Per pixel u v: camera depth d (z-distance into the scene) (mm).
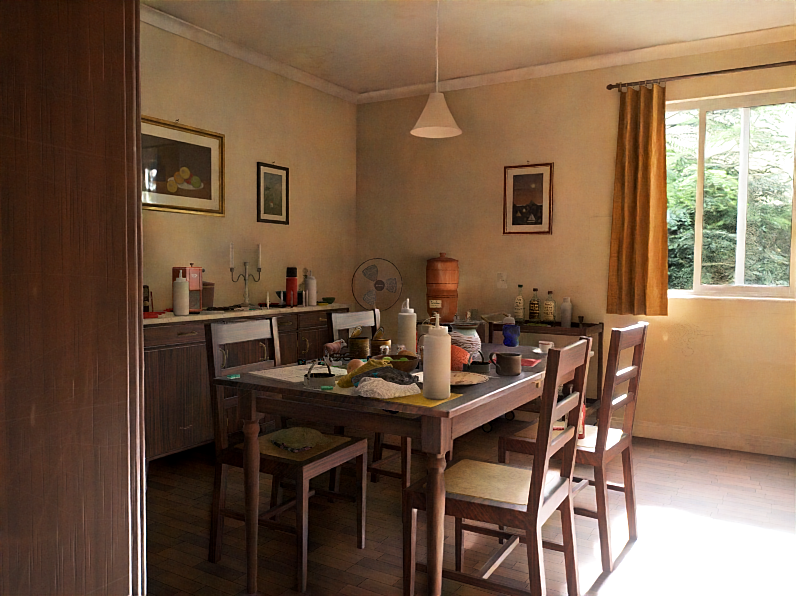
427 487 1847
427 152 5166
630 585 2326
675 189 8135
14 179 235
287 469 2258
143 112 3703
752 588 2313
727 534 2784
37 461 246
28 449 243
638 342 2629
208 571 2401
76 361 258
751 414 4050
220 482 2433
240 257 4398
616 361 2378
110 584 275
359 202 5524
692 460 3860
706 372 4174
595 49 4270
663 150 4220
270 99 4597
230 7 3634
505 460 2635
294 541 2670
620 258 4318
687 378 4235
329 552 2571
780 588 2315
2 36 230
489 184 4901
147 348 3223
